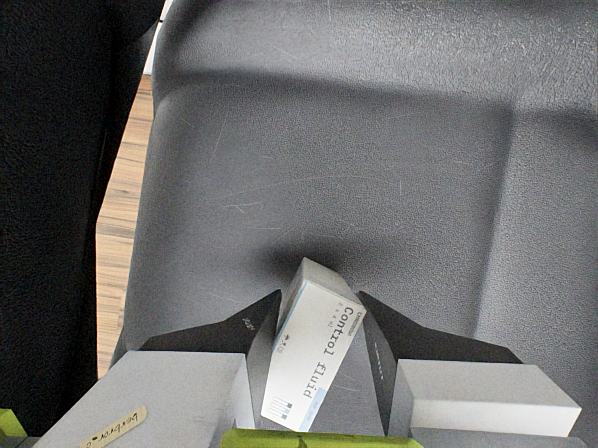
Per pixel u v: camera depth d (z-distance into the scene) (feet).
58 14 0.302
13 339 0.315
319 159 0.577
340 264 0.584
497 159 0.571
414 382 0.186
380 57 0.550
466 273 0.576
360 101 0.576
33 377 0.351
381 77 0.573
